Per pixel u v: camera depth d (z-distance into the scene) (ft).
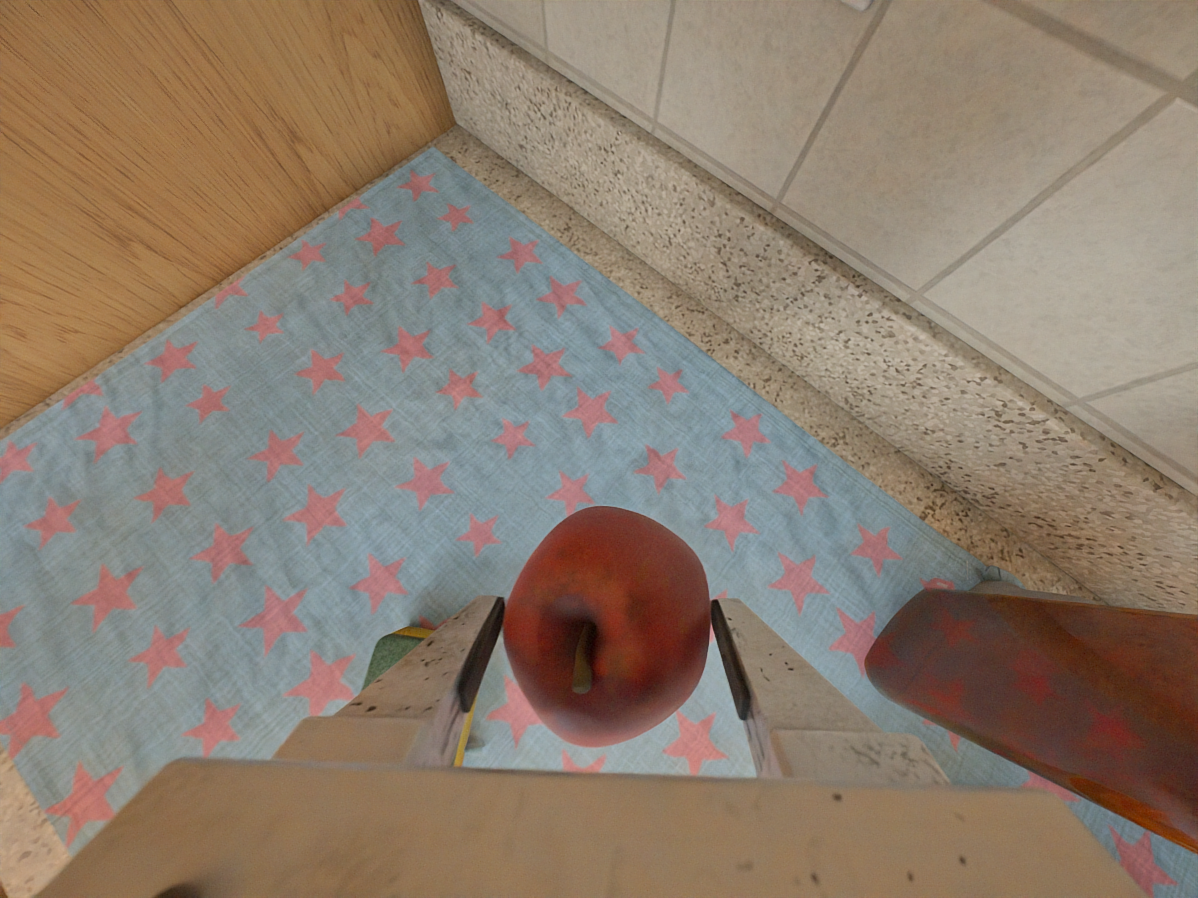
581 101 0.922
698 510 0.970
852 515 0.984
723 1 0.633
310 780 0.176
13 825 0.737
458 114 1.280
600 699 0.304
